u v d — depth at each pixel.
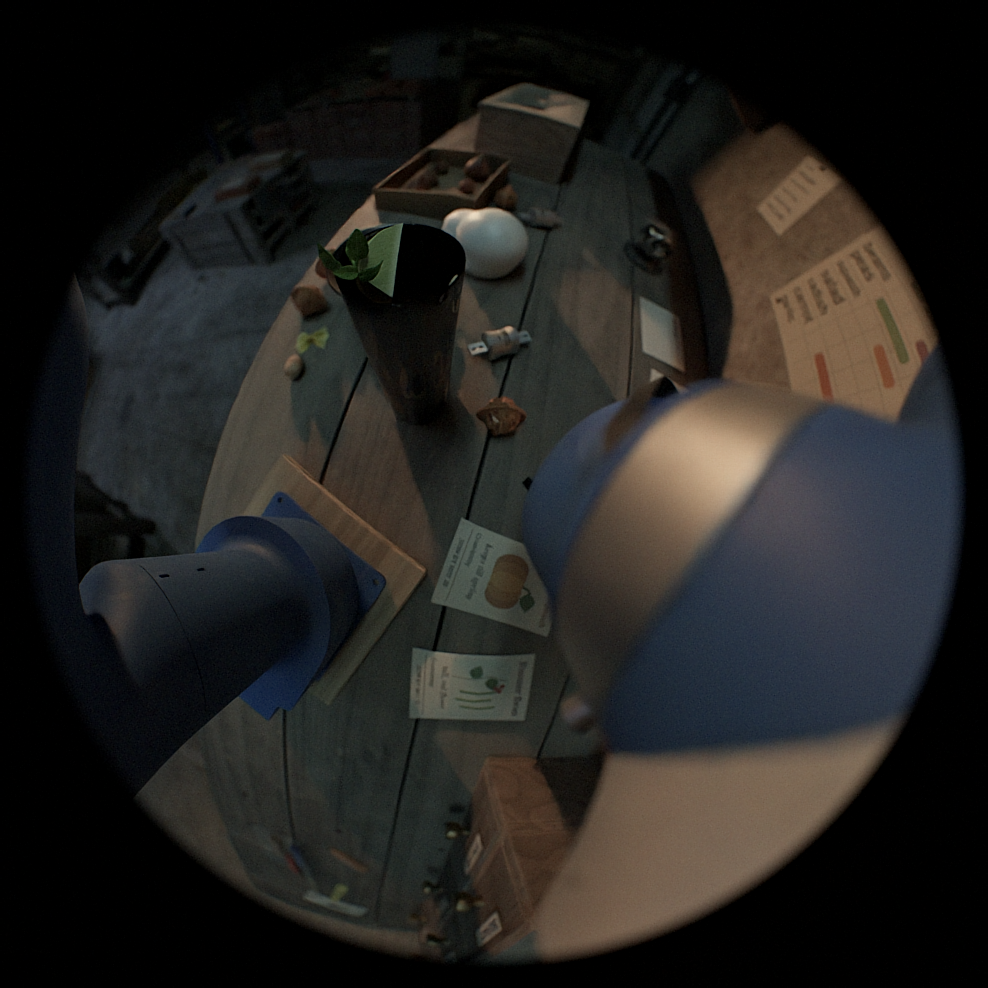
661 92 0.435
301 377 0.260
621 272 0.349
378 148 1.141
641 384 0.327
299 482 0.236
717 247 0.333
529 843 0.131
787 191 0.140
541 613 0.272
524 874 0.097
